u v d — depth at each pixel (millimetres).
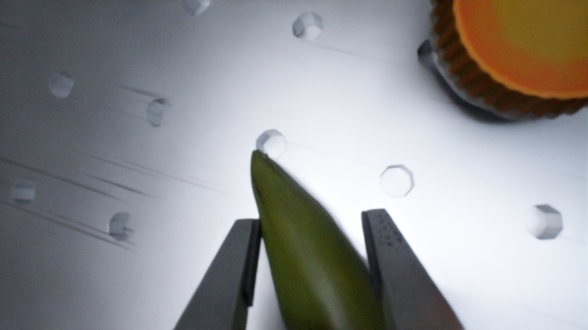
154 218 163
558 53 97
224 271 113
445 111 147
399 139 149
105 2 180
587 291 132
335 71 157
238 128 161
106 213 167
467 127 145
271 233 129
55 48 182
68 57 180
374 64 154
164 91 169
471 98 125
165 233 161
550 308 133
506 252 138
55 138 176
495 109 124
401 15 154
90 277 165
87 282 165
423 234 143
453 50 112
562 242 135
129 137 169
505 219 139
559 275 134
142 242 163
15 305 170
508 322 135
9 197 177
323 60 158
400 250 113
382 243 117
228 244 124
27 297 169
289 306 122
